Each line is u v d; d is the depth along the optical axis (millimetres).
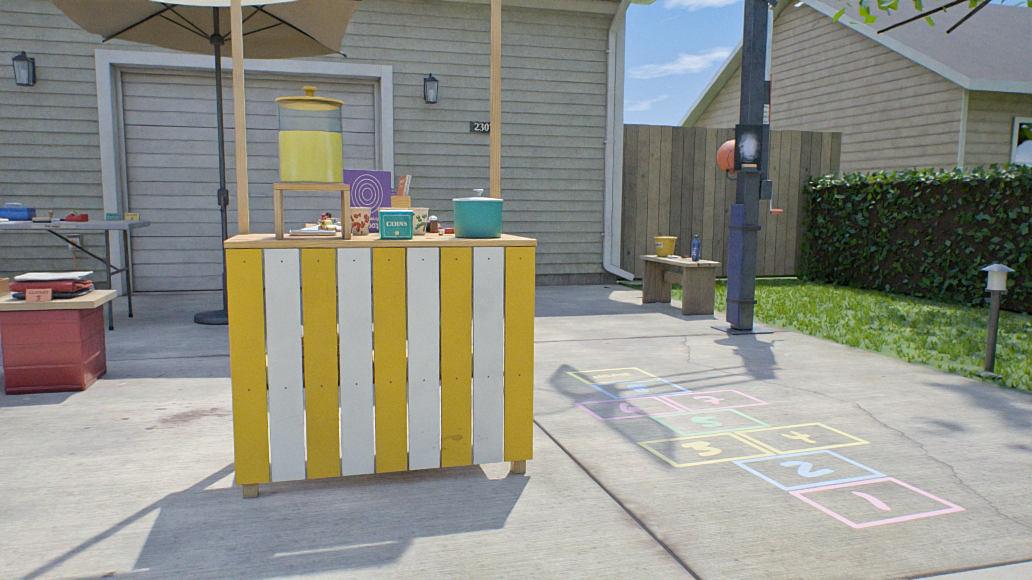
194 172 7357
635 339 5015
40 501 2248
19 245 6826
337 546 1970
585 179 8200
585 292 7644
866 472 2549
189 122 7291
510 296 2411
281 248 2208
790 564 1892
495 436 2455
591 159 8204
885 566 1885
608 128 8131
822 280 8836
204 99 7308
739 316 5294
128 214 5694
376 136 7728
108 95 6848
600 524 2118
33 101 6724
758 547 1984
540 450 2748
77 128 6842
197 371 3973
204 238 7453
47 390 3500
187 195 7370
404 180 4573
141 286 7353
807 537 2046
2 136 6696
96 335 3750
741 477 2493
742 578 1819
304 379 2332
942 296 7121
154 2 5369
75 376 3525
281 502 2255
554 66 7961
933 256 7254
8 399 3388
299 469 2298
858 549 1977
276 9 5509
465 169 7844
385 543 1990
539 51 7901
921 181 7389
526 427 2481
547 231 8156
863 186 8141
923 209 7330
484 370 2418
